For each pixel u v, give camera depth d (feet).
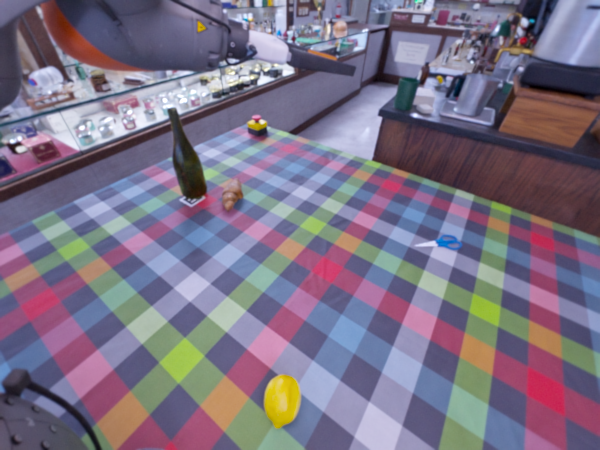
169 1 0.952
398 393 1.508
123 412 1.401
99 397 1.448
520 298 2.003
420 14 13.084
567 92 2.657
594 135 2.939
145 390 1.484
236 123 6.849
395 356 1.664
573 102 2.488
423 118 3.189
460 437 1.356
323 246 2.366
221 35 1.087
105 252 2.243
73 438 0.527
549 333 1.794
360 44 12.559
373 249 2.354
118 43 0.938
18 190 3.572
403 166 3.717
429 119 3.170
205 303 1.911
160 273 2.097
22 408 0.463
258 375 1.563
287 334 1.756
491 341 1.747
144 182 3.051
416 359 1.653
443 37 13.130
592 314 1.908
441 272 2.177
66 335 1.701
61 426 0.517
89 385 1.491
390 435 1.360
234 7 10.020
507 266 2.241
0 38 0.754
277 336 1.744
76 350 1.633
